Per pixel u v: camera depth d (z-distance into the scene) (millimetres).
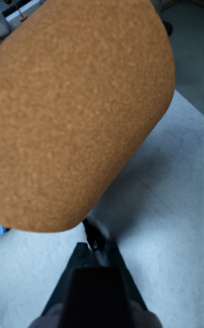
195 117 183
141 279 139
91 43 58
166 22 1460
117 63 62
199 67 1179
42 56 56
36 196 59
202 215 144
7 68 55
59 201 67
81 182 71
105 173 83
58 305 76
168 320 123
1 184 53
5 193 54
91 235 149
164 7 1560
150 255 144
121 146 81
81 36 58
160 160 175
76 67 57
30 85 54
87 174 72
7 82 54
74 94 58
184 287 128
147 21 64
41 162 57
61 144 59
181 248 139
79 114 60
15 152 53
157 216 154
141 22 64
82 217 97
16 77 54
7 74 55
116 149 79
